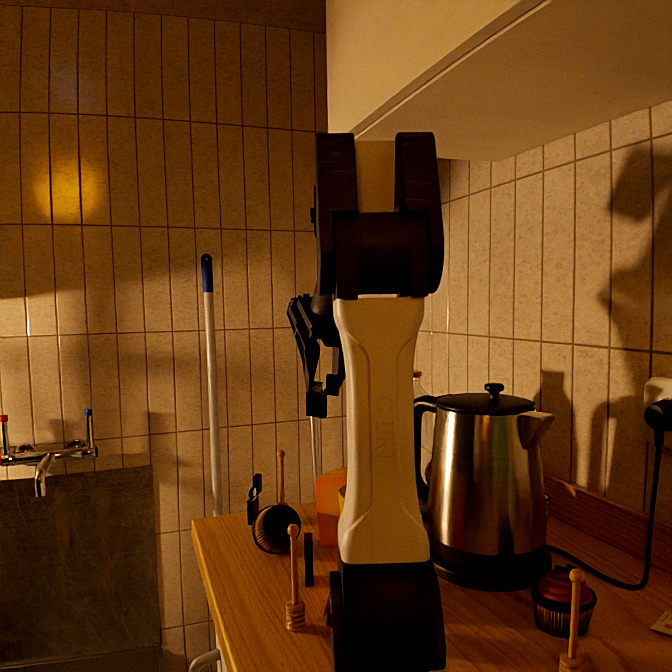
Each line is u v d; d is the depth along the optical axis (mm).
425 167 411
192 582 1521
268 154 1502
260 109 1486
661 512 695
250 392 1533
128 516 1450
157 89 1400
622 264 741
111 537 1440
